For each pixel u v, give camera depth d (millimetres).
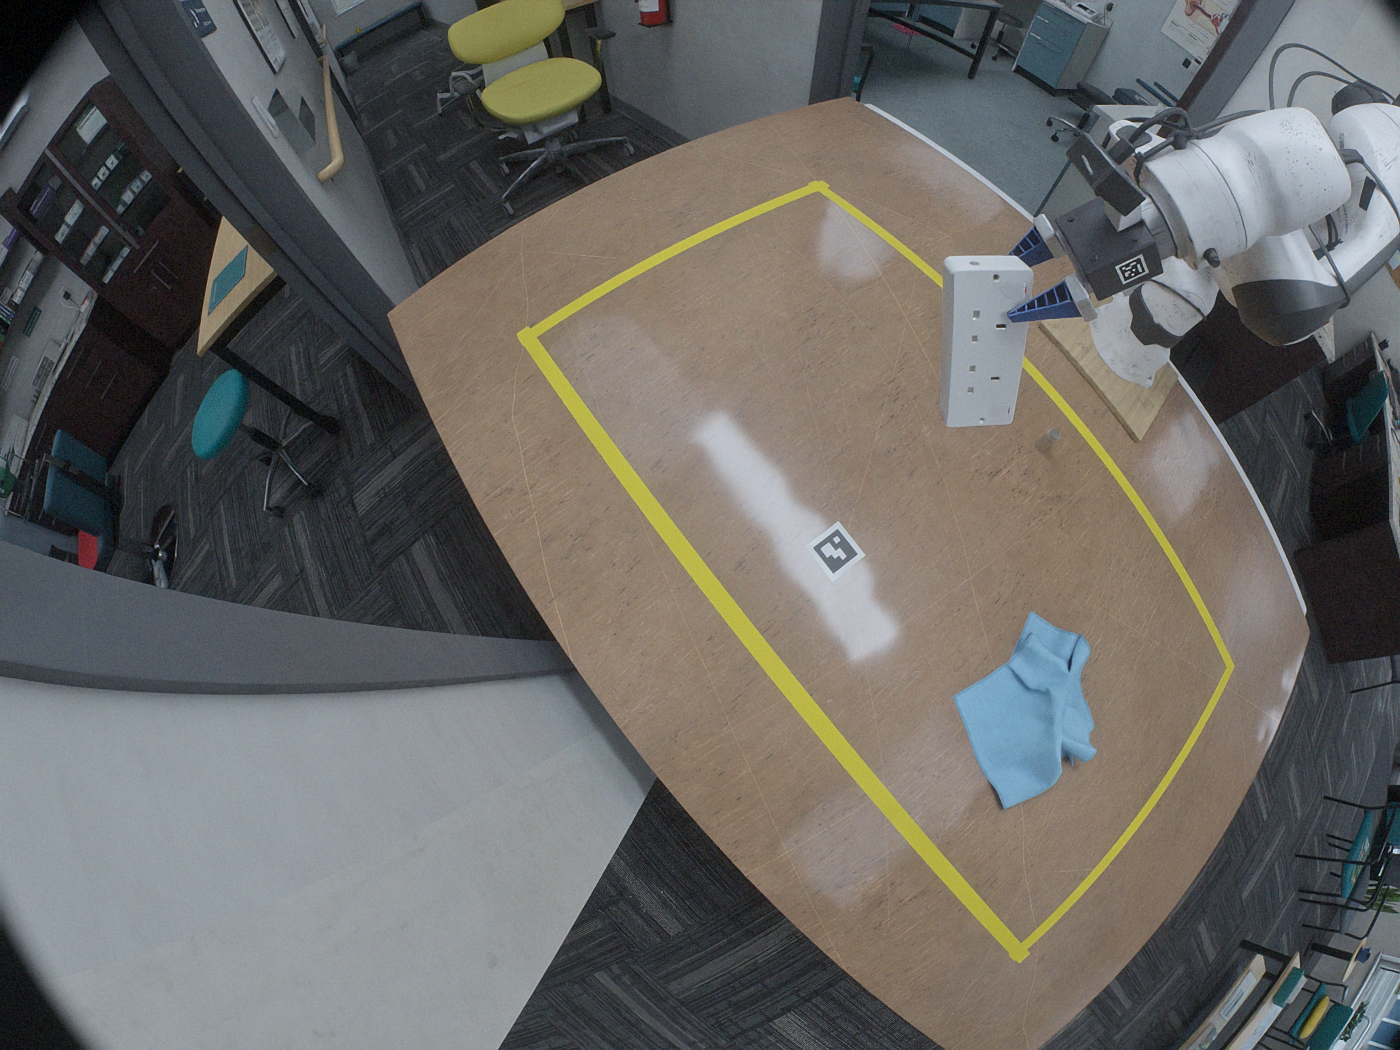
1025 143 2095
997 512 603
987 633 561
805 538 588
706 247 707
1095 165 178
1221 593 578
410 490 1412
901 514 599
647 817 1187
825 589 573
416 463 1436
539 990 996
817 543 587
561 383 636
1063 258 750
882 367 654
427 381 638
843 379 646
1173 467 636
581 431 618
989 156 1994
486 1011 136
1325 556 1209
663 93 1617
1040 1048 876
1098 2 1511
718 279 688
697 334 660
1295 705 1224
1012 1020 397
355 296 777
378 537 1367
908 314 682
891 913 466
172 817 67
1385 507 925
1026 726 510
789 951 1077
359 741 213
